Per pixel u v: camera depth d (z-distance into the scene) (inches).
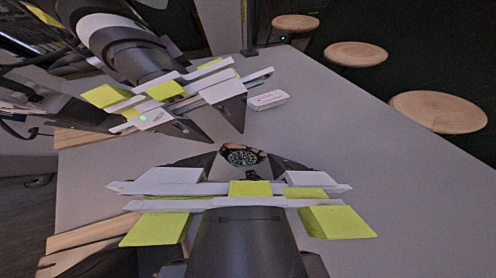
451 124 14.81
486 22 18.44
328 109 12.56
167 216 2.81
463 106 16.14
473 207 8.40
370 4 27.30
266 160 10.05
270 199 2.52
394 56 28.39
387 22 26.60
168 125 4.50
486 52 19.57
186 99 4.29
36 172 31.53
